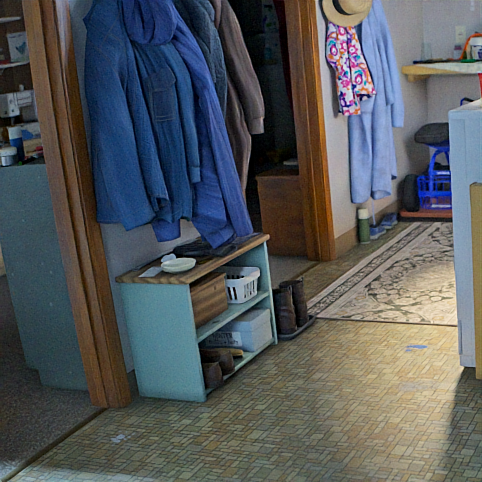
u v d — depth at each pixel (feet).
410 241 15.818
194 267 9.391
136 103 8.372
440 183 19.373
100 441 8.812
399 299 12.631
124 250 9.409
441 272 13.823
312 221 14.614
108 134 8.260
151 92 8.471
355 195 15.402
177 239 10.406
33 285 9.726
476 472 7.836
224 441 8.678
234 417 9.198
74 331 9.800
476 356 9.685
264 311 10.853
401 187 18.100
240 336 10.641
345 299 12.776
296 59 13.547
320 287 13.472
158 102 8.556
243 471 8.074
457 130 8.862
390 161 15.357
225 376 10.027
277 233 15.282
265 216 15.217
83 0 8.192
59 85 8.112
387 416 9.025
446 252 14.962
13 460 8.483
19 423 9.328
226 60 9.738
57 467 8.308
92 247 8.818
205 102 8.734
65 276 9.078
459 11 18.192
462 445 8.337
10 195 9.307
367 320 11.832
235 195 9.441
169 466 8.232
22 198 9.269
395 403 9.314
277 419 9.097
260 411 9.306
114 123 8.214
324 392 9.687
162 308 9.262
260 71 25.455
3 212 9.439
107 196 8.684
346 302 12.639
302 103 13.793
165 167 8.820
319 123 13.910
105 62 8.069
